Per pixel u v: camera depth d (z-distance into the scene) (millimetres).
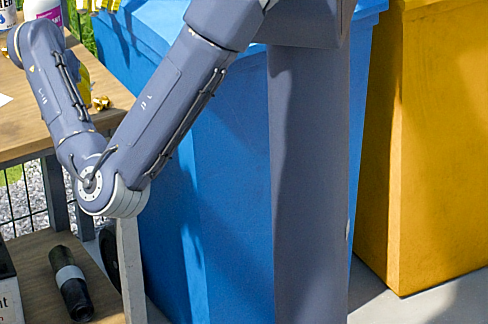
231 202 2850
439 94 2984
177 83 2052
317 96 2328
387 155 3097
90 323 3015
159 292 3248
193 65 2038
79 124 2225
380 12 2896
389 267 3294
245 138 2775
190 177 2782
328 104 2344
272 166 2470
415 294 3337
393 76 2939
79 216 3536
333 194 2459
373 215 3280
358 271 3427
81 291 3016
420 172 3094
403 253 3221
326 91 2327
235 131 2749
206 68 2038
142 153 2102
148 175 2127
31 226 3489
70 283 3043
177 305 3166
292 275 2563
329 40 2200
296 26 2183
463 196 3212
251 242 2949
